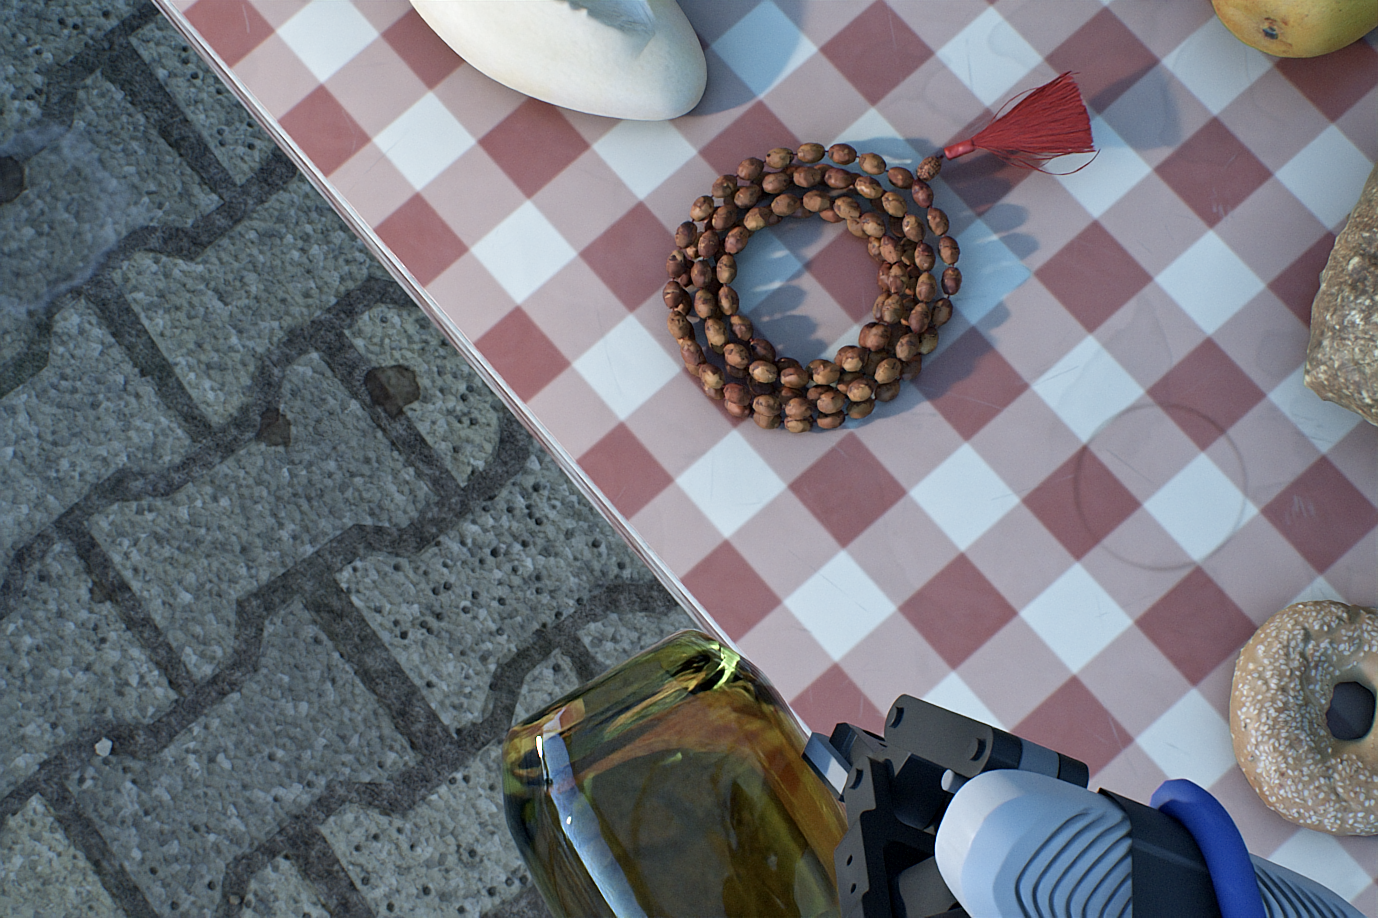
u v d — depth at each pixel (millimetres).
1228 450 959
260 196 1815
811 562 965
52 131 1840
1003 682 948
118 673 1745
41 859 1723
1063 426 967
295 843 1711
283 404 1777
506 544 1739
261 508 1762
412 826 1704
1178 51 995
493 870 1692
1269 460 957
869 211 993
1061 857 436
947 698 949
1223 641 944
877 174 983
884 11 1010
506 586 1733
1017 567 957
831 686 954
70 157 1832
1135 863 438
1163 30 998
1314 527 950
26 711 1746
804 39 1011
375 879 1699
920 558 962
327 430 1770
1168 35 997
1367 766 904
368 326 1783
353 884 1702
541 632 1724
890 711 574
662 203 1002
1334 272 925
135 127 1833
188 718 1737
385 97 1022
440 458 1760
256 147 1820
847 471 971
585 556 1732
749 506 972
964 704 948
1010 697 947
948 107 999
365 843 1705
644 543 974
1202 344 969
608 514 1035
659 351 989
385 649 1735
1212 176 983
